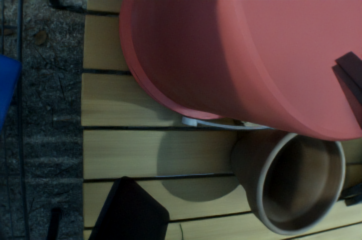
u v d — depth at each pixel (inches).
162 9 5.99
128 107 11.33
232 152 13.01
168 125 12.02
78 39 26.51
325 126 4.54
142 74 9.73
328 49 4.27
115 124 11.29
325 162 11.18
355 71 2.58
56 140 27.69
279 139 9.38
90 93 10.76
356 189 15.22
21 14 14.70
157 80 8.97
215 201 13.49
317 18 4.10
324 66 4.30
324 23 4.16
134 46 9.37
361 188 14.92
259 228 14.78
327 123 4.54
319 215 10.72
